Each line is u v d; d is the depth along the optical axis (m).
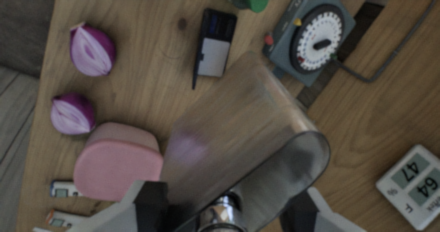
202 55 0.358
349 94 0.486
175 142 0.146
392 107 0.410
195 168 0.101
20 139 0.844
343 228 0.067
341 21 0.442
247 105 0.102
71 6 0.330
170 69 0.438
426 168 0.331
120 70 0.406
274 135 0.073
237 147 0.086
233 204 0.077
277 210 0.079
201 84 0.482
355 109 0.467
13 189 0.702
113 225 0.070
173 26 0.395
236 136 0.091
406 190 0.346
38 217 0.534
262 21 0.448
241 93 0.116
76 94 0.374
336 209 0.447
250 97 0.104
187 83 0.469
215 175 0.085
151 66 0.422
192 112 0.161
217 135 0.106
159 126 0.505
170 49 0.416
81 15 0.340
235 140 0.090
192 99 0.495
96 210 0.588
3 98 0.932
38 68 1.125
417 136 0.367
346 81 0.500
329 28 0.438
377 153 0.412
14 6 0.957
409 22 0.420
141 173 0.458
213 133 0.111
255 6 0.304
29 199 0.496
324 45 0.436
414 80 0.391
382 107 0.424
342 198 0.443
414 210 0.330
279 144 0.068
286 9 0.444
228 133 0.098
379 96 0.434
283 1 0.439
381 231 0.375
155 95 0.459
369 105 0.445
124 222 0.074
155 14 0.375
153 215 0.078
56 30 0.340
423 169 0.333
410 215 0.333
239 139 0.088
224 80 0.152
